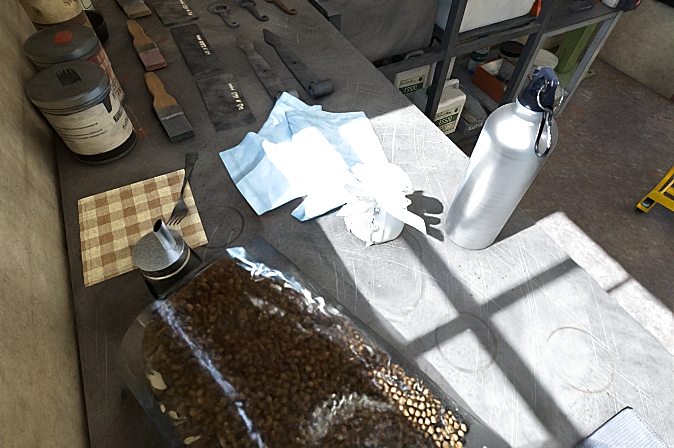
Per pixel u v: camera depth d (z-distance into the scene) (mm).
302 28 857
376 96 708
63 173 574
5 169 446
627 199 1760
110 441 365
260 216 533
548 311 456
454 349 426
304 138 607
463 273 485
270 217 532
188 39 808
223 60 771
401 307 455
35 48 569
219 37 825
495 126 372
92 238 503
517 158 368
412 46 1247
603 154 1942
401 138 639
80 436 376
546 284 478
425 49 1822
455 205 478
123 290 460
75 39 587
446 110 1611
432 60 1273
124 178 570
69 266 509
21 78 620
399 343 428
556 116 2114
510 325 444
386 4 1084
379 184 451
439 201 557
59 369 388
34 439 311
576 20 1548
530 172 384
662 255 1577
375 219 468
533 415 387
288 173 565
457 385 403
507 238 519
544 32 1492
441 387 401
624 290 1475
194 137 629
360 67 766
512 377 409
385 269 486
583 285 478
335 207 535
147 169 583
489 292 469
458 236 496
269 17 885
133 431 370
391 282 475
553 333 439
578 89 2286
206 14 887
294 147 614
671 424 384
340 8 963
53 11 614
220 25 857
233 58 776
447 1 1264
